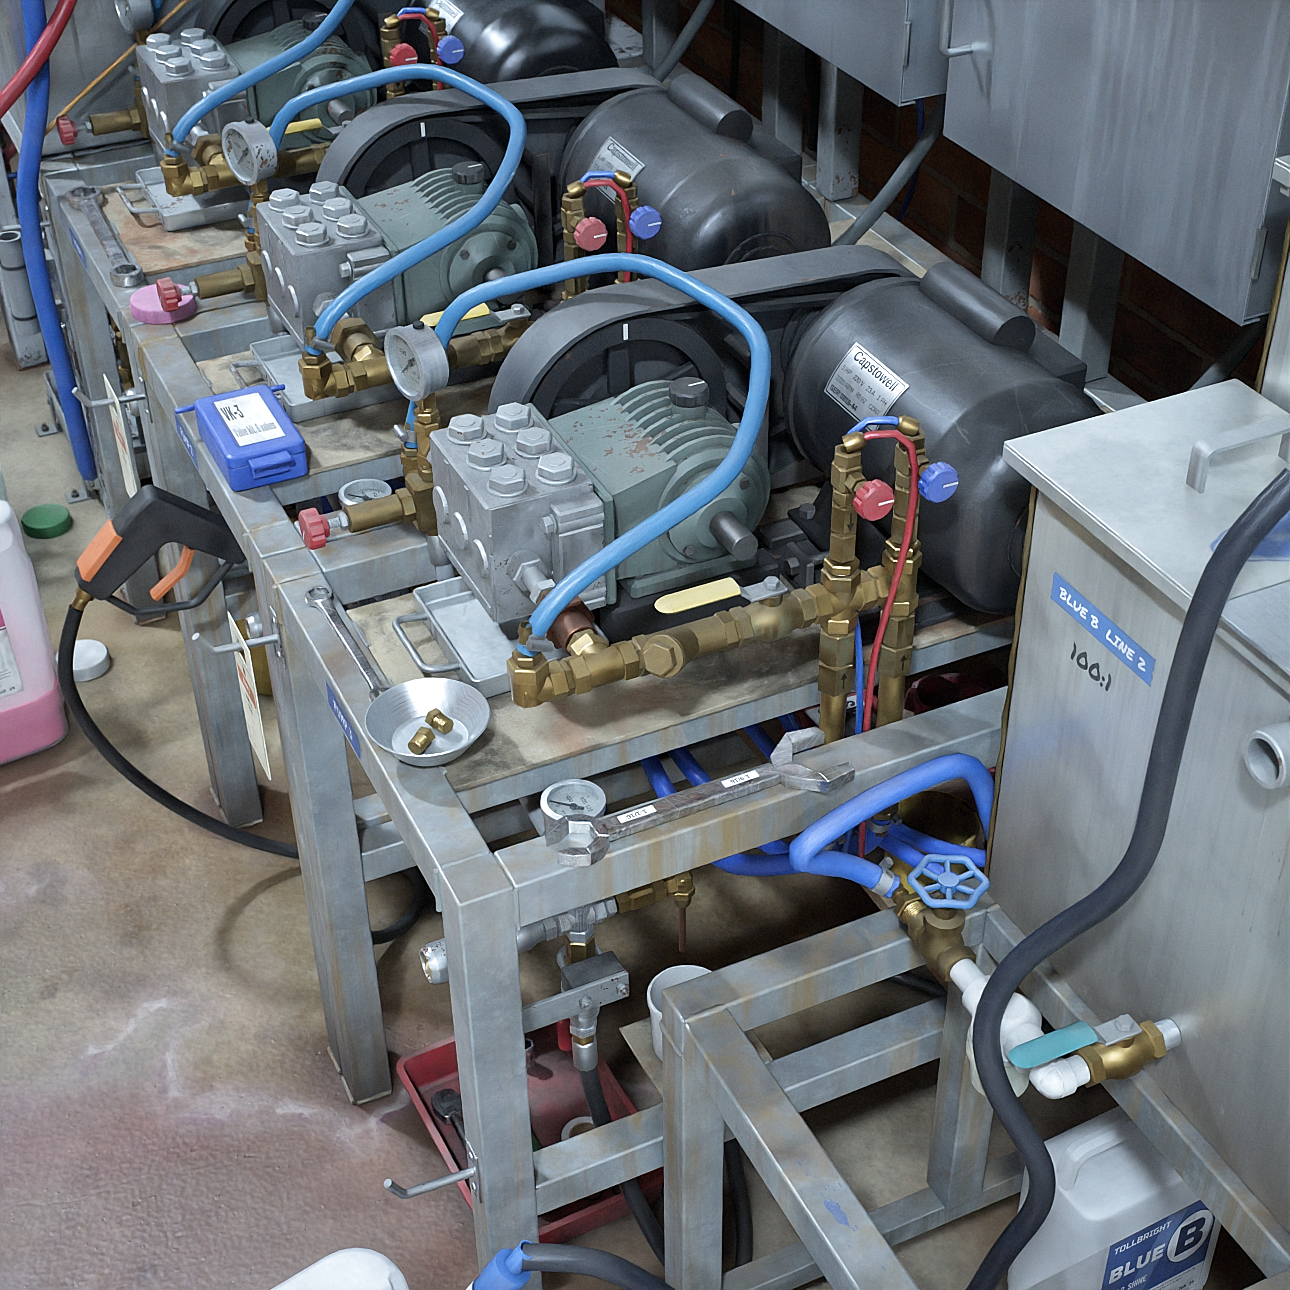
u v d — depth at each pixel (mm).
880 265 1777
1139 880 1323
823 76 2342
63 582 3028
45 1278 2018
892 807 1678
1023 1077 1460
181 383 2064
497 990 1499
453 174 2000
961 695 2088
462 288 1989
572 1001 1609
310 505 2262
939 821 1954
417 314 1995
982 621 1706
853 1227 1387
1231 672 1261
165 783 2643
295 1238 2053
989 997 1401
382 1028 2144
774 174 1929
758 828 1530
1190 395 1448
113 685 2818
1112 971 1499
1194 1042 1420
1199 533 1301
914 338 1649
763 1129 1458
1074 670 1433
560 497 1556
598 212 2039
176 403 2030
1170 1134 1462
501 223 1982
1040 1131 2154
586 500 1555
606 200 2023
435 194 2011
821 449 1714
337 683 1646
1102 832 1458
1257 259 1500
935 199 2563
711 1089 1521
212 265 2315
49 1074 2236
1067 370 1690
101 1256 2039
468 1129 1623
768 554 1700
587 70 2308
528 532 1560
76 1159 2139
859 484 1441
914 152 2078
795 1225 1427
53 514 3146
